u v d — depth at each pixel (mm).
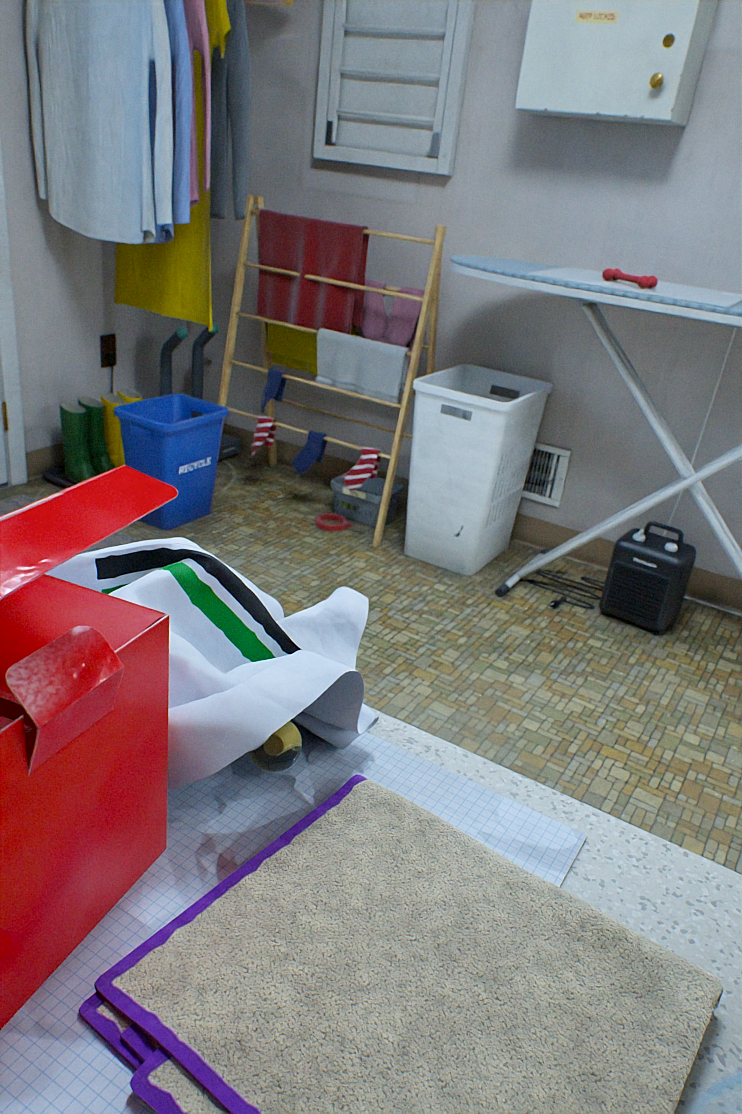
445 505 2594
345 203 2878
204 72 2405
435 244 2512
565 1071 294
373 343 2664
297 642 514
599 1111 283
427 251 2781
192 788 408
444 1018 305
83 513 271
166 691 335
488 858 376
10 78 2485
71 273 2857
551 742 1921
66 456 2908
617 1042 305
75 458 2886
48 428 2970
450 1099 280
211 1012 298
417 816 394
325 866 364
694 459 2555
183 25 2296
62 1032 294
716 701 2153
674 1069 294
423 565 2685
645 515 2685
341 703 426
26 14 2430
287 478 3253
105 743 304
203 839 379
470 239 2695
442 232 2501
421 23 2563
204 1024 294
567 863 390
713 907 379
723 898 384
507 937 340
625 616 2459
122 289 2930
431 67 2587
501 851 392
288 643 468
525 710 2023
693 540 2633
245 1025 295
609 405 2634
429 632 2307
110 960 321
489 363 2792
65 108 2491
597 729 1986
